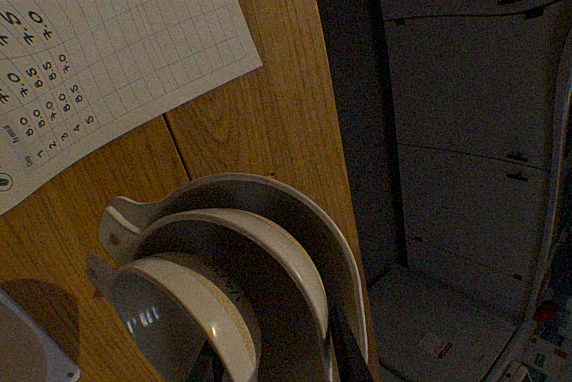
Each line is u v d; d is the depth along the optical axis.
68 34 0.169
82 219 0.213
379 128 1.772
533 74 1.036
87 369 0.234
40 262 0.199
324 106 0.314
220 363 0.112
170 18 0.206
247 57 0.245
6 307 0.184
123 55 0.196
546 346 1.664
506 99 1.183
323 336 0.120
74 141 0.191
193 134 0.245
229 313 0.117
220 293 0.119
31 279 0.196
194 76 0.227
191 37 0.218
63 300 0.214
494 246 1.536
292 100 0.290
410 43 1.403
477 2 1.064
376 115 1.732
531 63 1.022
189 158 0.248
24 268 0.192
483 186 1.448
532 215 1.302
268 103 0.277
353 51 1.528
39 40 0.162
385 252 2.105
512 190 1.339
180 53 0.217
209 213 0.125
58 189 0.198
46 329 0.208
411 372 1.489
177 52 0.216
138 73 0.205
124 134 0.217
